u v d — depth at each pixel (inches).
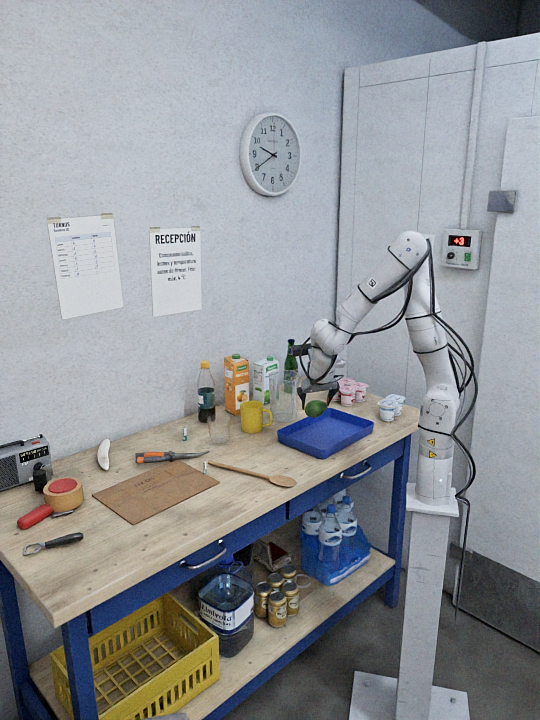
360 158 91.56
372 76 86.86
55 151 61.96
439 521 60.38
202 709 64.95
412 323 56.54
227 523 56.83
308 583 85.52
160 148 70.97
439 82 79.44
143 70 67.17
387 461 81.62
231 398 82.50
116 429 75.25
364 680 79.47
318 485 70.57
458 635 88.03
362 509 107.84
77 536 52.82
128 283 71.84
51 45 59.36
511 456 80.45
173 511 58.62
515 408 78.51
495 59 73.42
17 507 59.43
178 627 73.52
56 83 60.52
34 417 66.78
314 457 70.23
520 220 72.69
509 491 81.82
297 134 84.94
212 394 79.14
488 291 77.81
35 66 58.70
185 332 79.96
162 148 71.17
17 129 58.76
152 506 59.22
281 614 76.06
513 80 72.38
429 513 59.63
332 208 96.63
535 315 73.85
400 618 91.53
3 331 62.13
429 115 81.53
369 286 56.27
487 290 80.76
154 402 78.73
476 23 116.13
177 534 54.74
